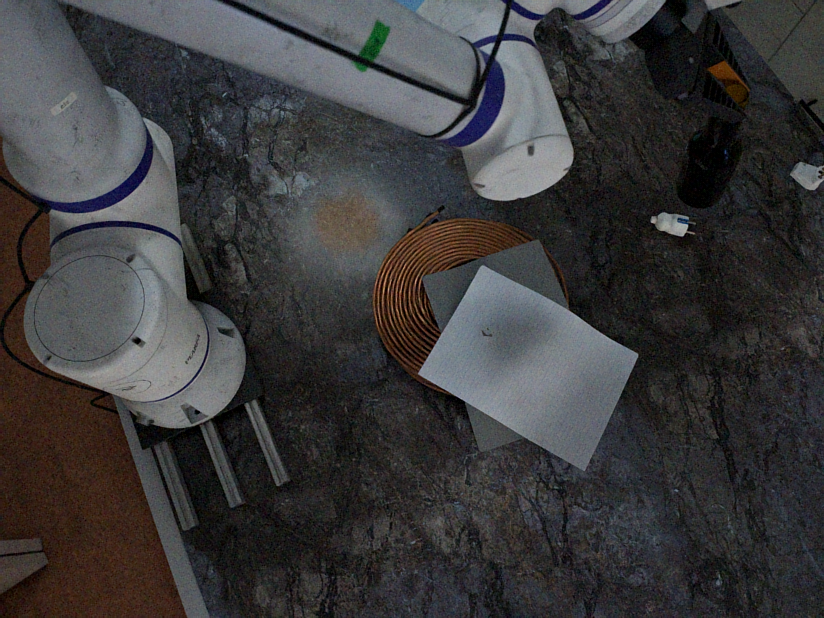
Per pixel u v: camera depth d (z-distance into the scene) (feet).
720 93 2.059
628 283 3.308
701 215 3.437
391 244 3.383
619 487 2.972
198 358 2.637
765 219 3.429
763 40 5.285
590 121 3.634
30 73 1.709
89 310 2.194
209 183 3.508
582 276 3.321
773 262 3.345
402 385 3.135
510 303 3.154
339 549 2.887
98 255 2.262
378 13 1.371
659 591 2.823
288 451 3.031
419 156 3.560
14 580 5.337
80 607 5.461
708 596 2.814
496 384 3.023
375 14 1.364
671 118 3.641
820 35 4.773
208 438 2.986
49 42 1.705
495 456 3.021
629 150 3.571
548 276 3.206
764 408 3.091
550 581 2.839
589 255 3.360
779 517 2.923
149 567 5.571
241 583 2.839
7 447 5.914
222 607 2.806
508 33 1.842
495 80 1.669
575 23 3.868
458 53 1.565
